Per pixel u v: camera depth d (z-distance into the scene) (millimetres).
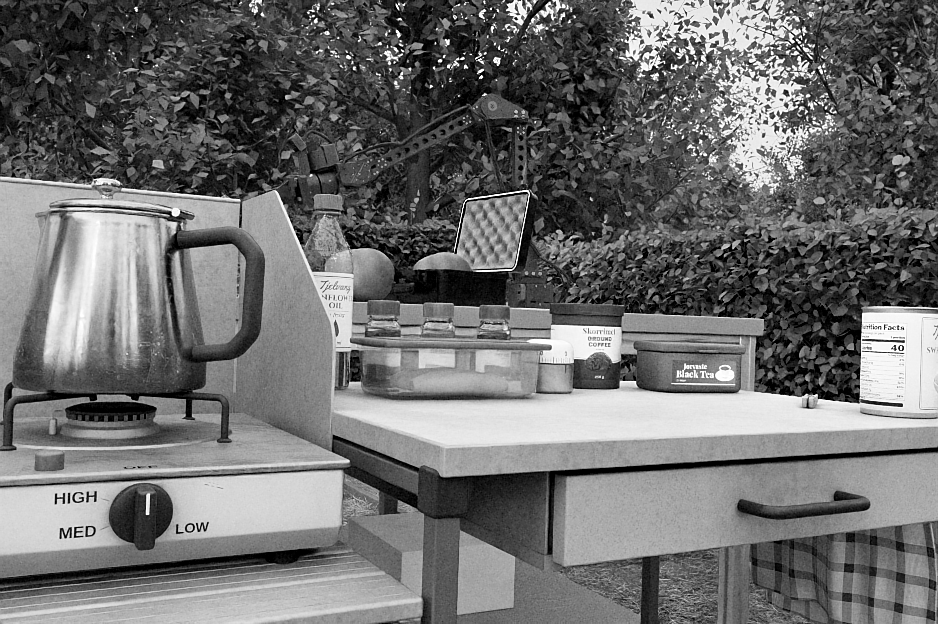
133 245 682
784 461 713
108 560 564
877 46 13991
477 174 10442
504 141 10264
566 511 610
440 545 567
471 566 1938
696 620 2621
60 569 553
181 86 7757
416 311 1394
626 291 4372
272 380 887
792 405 962
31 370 664
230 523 593
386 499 3562
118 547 560
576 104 10531
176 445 667
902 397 857
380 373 1015
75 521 547
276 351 878
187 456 621
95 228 675
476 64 10846
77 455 610
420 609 568
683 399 994
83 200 679
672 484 654
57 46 9575
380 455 668
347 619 544
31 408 909
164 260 698
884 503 769
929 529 971
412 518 2183
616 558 630
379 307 1018
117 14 9856
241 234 709
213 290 995
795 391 3418
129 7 10236
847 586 1052
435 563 566
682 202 9670
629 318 1584
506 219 1690
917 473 790
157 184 7815
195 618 516
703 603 2808
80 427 696
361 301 1490
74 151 17353
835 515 739
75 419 702
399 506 4057
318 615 535
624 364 4401
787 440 703
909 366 855
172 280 702
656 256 4152
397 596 569
